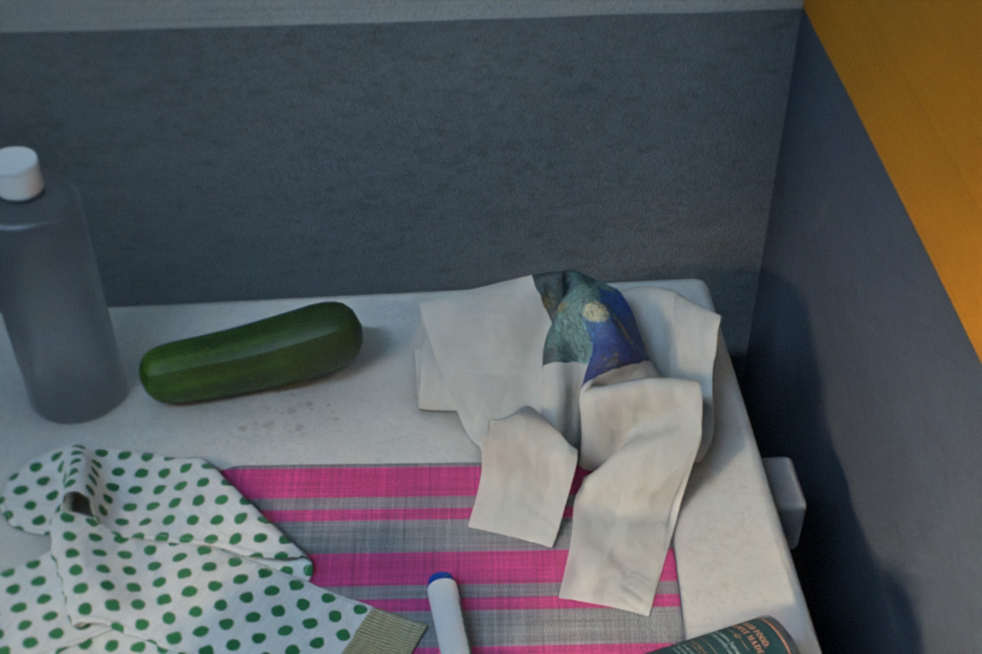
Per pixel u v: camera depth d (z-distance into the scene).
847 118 0.983
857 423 1.005
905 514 0.920
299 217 1.145
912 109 0.861
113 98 1.051
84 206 1.112
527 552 0.878
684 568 0.876
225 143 1.089
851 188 0.984
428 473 0.922
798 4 1.069
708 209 1.192
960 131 0.791
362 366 0.995
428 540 0.882
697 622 0.847
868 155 0.945
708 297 1.068
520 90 1.090
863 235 0.966
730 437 0.959
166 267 1.163
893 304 0.916
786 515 0.958
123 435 0.938
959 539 0.832
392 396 0.974
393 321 1.030
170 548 0.865
